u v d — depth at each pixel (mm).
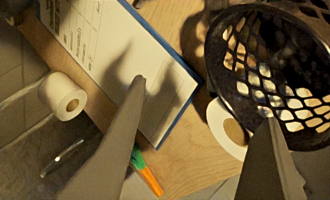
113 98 613
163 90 485
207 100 436
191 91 441
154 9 411
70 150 1739
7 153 1897
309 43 286
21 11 649
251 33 269
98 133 2031
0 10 653
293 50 294
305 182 1844
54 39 669
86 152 2033
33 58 1305
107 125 718
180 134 530
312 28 181
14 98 1289
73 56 636
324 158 1665
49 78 681
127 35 472
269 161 100
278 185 92
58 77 685
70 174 1964
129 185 1542
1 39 1044
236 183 1701
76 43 597
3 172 1858
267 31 280
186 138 524
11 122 1685
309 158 1738
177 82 451
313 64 291
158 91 496
